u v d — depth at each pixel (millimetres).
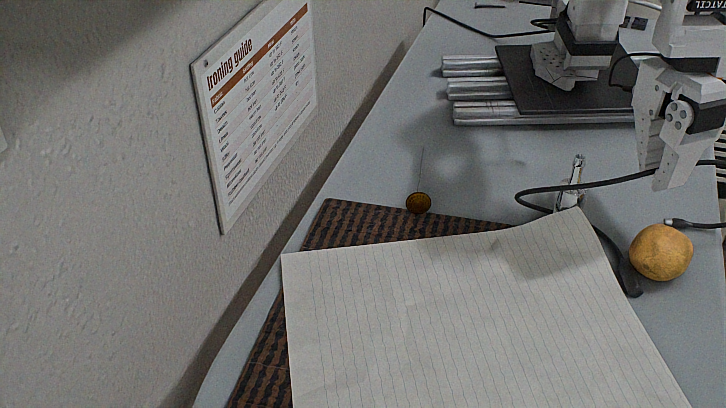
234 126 615
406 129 774
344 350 528
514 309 559
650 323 552
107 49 440
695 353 528
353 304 564
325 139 869
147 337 554
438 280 585
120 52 453
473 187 691
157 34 488
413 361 519
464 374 510
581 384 502
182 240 578
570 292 572
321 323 549
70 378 470
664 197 675
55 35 395
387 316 554
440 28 974
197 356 646
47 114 401
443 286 579
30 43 378
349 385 503
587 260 600
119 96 461
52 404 457
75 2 405
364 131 772
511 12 1014
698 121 502
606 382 504
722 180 1787
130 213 499
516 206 667
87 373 487
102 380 506
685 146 522
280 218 777
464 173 709
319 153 858
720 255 614
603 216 654
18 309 409
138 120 486
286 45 688
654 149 566
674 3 480
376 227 639
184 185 563
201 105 555
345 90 907
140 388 560
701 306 565
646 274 580
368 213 655
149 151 506
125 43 456
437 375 509
